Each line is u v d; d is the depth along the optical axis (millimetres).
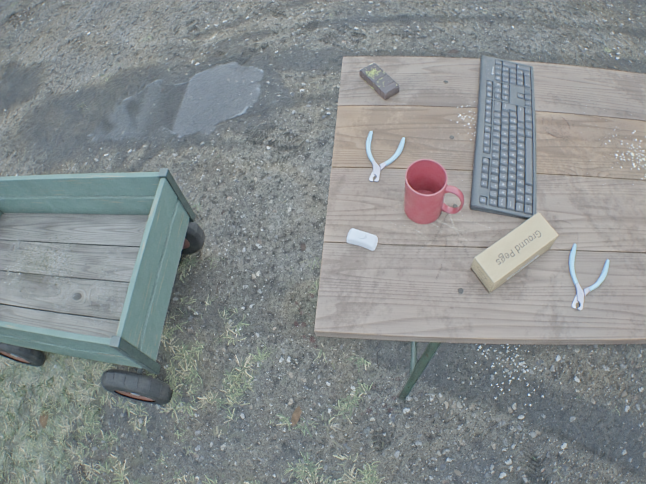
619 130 976
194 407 1553
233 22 2560
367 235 903
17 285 1502
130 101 2348
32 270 1524
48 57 2714
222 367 1613
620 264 824
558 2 2375
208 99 2266
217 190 1985
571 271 825
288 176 1973
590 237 860
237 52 2417
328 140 2042
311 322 1656
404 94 1093
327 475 1401
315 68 2277
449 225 913
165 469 1457
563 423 1372
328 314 856
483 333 802
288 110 2158
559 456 1325
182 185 2023
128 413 1564
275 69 2310
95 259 1511
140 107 2312
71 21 2890
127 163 2133
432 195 836
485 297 833
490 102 1028
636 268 815
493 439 1386
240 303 1723
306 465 1424
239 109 2202
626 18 2273
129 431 1531
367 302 858
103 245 1543
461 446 1391
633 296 790
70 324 1403
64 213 1621
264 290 1736
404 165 994
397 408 1477
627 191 898
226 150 2087
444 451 1392
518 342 802
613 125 985
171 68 2431
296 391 1544
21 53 2814
